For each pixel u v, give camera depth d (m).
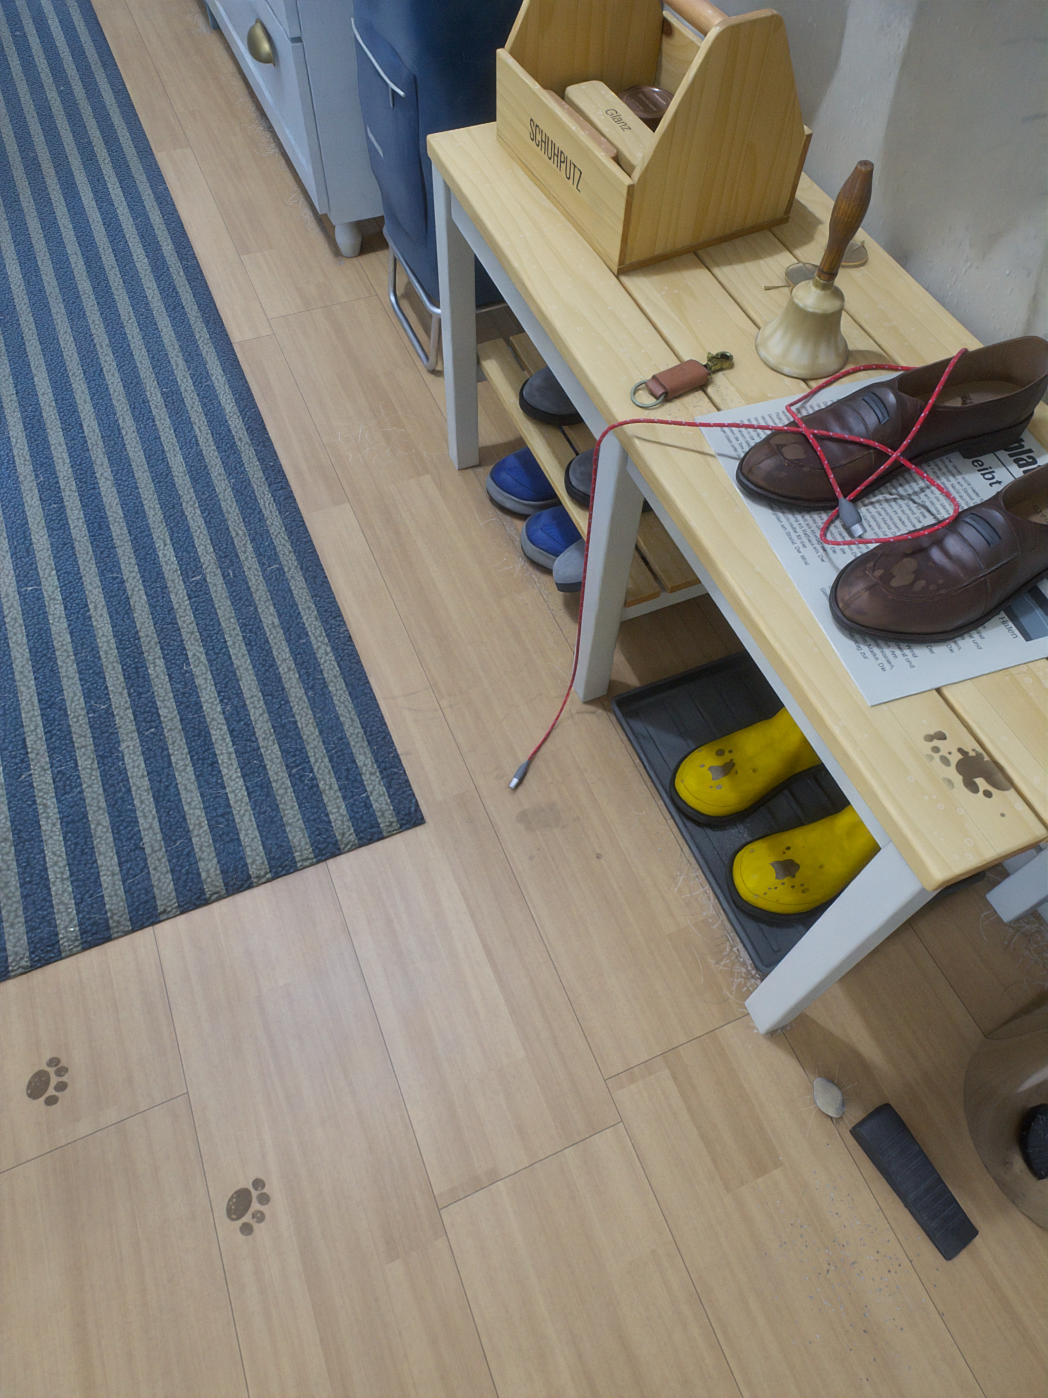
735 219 0.903
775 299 0.874
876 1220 0.869
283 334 1.526
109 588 1.232
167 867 1.027
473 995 0.966
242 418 1.412
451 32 1.063
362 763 1.102
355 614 1.226
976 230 0.835
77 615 1.207
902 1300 0.838
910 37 0.839
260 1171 0.876
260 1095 0.911
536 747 1.119
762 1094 0.923
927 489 0.743
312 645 1.192
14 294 1.549
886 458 0.719
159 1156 0.881
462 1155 0.887
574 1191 0.874
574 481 1.070
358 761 1.104
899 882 0.615
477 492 1.350
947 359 0.737
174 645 1.186
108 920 0.994
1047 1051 0.791
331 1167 0.879
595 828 1.070
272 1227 0.853
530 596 1.250
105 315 1.529
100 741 1.109
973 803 0.598
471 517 1.324
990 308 0.847
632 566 1.042
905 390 0.756
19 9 2.054
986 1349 0.822
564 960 0.988
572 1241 0.853
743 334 0.845
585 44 0.964
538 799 1.088
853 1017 0.965
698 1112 0.913
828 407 0.739
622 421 0.762
